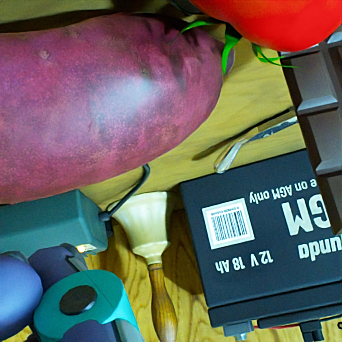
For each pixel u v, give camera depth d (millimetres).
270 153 479
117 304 79
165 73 187
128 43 183
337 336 552
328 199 178
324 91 188
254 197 483
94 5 220
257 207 480
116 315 78
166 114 190
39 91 172
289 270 458
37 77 173
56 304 82
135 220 529
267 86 334
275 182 481
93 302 80
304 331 506
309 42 160
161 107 188
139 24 193
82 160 182
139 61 181
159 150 200
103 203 529
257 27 152
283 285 456
